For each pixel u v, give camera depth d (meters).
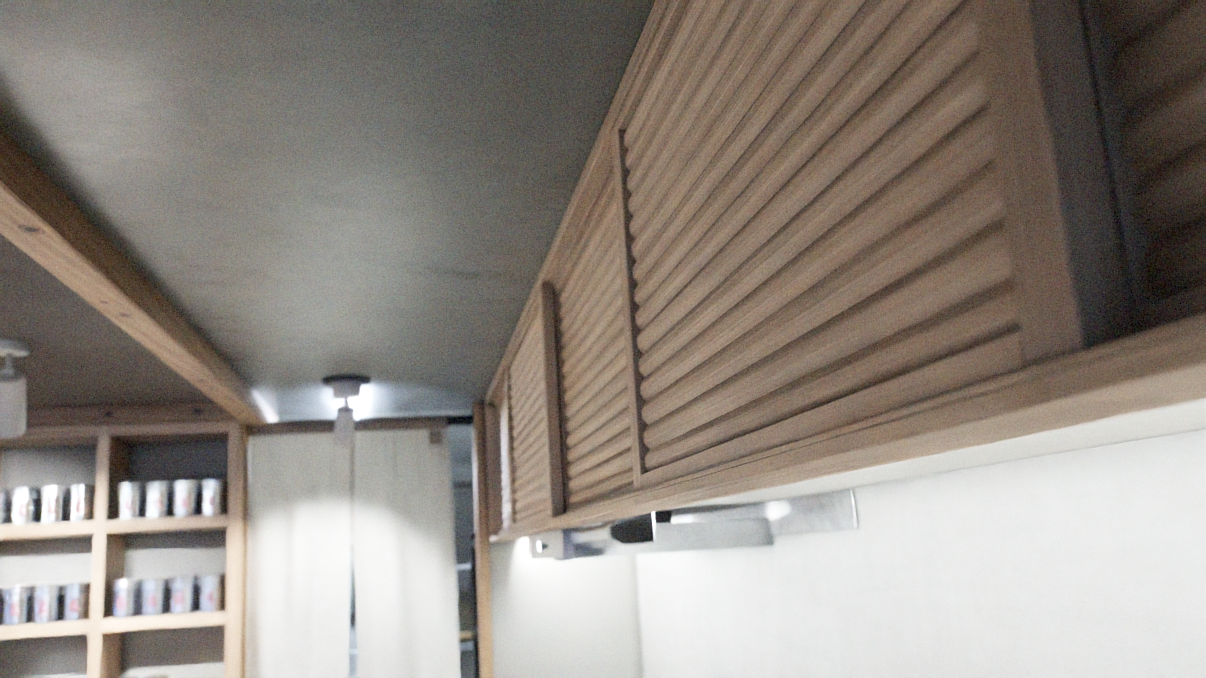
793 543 1.827
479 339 2.278
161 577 2.811
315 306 1.904
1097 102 0.370
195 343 2.033
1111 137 0.366
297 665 2.913
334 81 1.022
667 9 0.880
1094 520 1.016
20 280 1.632
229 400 2.536
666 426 0.934
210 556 3.022
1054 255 0.357
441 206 1.403
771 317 0.664
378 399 3.034
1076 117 0.362
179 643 2.956
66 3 0.856
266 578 2.944
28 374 2.372
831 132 0.569
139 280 1.624
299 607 2.943
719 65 0.760
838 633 1.639
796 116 0.613
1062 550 1.067
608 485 1.351
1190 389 0.340
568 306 1.684
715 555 2.306
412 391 2.926
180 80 1.001
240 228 1.445
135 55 0.948
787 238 0.625
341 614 2.968
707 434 0.804
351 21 0.911
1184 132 0.339
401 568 3.023
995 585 1.192
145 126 1.099
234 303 1.849
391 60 0.986
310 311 1.939
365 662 2.964
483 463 3.115
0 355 2.059
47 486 2.803
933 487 1.330
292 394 2.858
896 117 0.492
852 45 0.531
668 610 2.747
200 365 2.089
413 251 1.600
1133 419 0.744
